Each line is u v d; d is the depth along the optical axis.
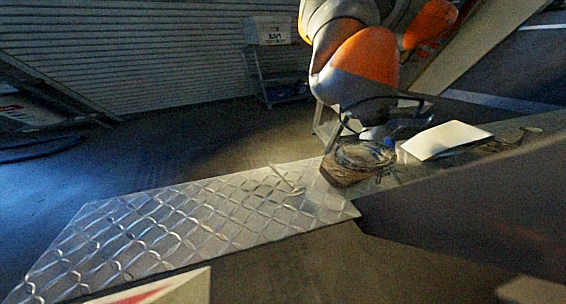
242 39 1.558
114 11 1.092
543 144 0.066
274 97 1.777
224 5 1.282
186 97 1.861
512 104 1.582
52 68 1.220
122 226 0.269
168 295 0.125
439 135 0.324
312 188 0.322
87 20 1.081
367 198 0.227
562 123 0.501
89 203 0.312
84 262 0.226
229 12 1.333
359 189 0.315
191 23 1.307
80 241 0.251
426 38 0.466
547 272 0.080
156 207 0.298
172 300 0.127
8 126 1.475
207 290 0.169
